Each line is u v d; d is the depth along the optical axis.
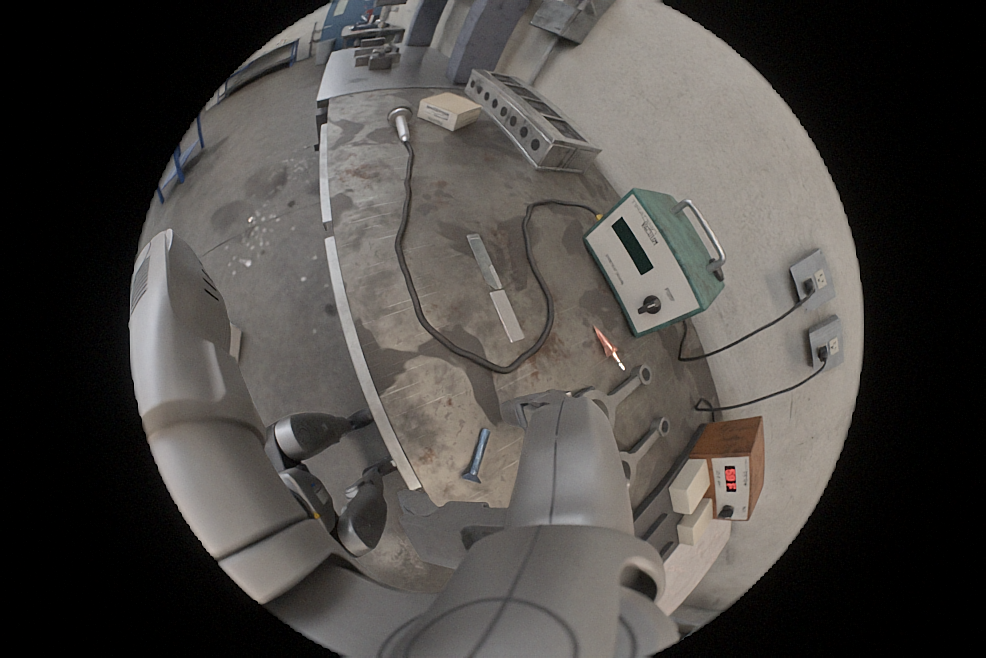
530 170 0.482
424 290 0.315
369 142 0.368
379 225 0.322
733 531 0.387
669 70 0.260
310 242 1.098
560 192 0.489
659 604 0.233
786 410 0.295
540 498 0.061
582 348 0.371
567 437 0.080
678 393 0.427
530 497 0.063
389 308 0.292
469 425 0.281
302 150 1.235
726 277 0.419
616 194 0.588
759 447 0.251
